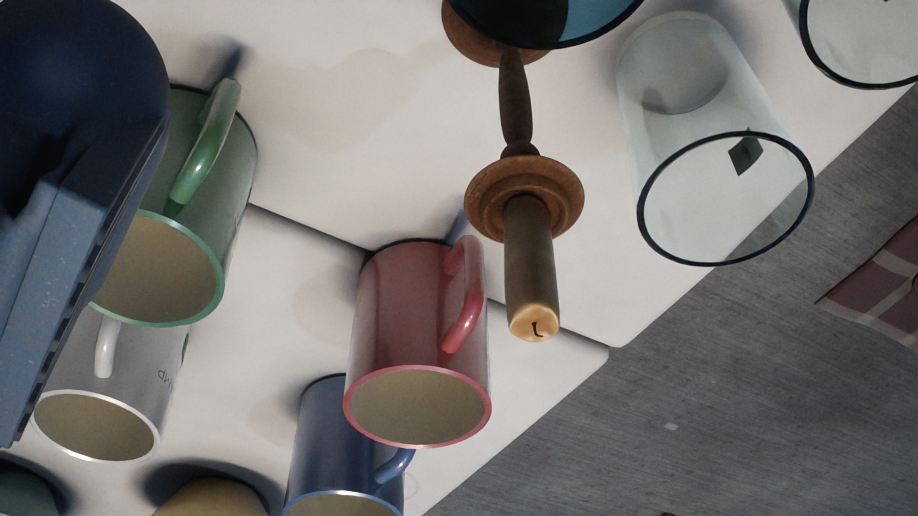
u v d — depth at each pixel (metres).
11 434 0.092
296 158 0.432
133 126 0.099
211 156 0.334
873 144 1.334
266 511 0.717
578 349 0.550
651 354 1.742
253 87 0.400
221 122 0.338
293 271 0.494
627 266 0.490
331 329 0.533
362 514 0.566
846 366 1.782
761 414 1.914
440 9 0.370
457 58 0.389
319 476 0.507
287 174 0.440
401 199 0.453
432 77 0.397
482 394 0.422
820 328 1.684
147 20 0.373
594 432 1.960
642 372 1.787
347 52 0.387
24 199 0.088
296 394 0.585
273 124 0.417
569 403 1.871
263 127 0.418
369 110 0.411
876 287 1.577
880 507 2.300
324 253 0.485
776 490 2.192
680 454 2.039
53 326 0.086
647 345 1.719
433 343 0.417
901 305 1.618
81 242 0.082
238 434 0.625
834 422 1.948
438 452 0.641
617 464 2.070
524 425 0.613
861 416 1.933
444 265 0.455
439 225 0.467
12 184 0.084
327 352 0.550
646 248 0.479
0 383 0.089
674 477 2.124
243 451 0.643
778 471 2.115
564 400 1.862
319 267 0.491
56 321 0.086
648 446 2.009
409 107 0.409
